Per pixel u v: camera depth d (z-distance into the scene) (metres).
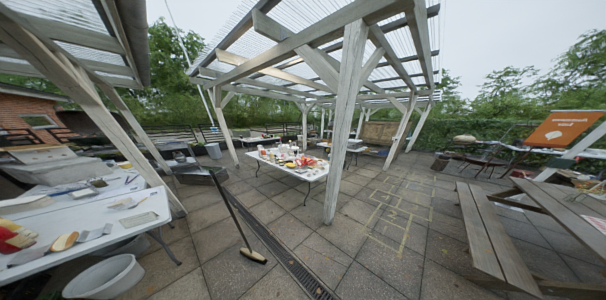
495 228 1.181
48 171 1.271
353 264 1.200
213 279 1.077
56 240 0.724
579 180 2.192
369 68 0.895
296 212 1.843
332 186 1.250
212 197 2.156
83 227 0.858
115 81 2.016
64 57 0.858
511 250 0.984
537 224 1.687
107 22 0.807
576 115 1.445
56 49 0.812
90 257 1.230
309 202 2.062
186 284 1.043
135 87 2.368
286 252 1.369
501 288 0.962
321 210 1.889
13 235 0.688
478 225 1.212
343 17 0.675
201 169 2.574
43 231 0.825
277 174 3.041
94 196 1.180
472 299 0.978
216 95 2.277
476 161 2.932
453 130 4.905
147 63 1.377
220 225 1.608
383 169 3.254
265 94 3.121
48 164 1.347
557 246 1.397
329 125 6.882
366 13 0.613
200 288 1.020
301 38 0.864
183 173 2.388
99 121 1.025
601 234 0.852
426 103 4.069
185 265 1.175
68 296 0.808
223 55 1.346
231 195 2.218
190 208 1.894
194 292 0.997
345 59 0.746
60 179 1.330
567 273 1.152
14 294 0.884
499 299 0.980
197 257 1.246
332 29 0.729
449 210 1.923
